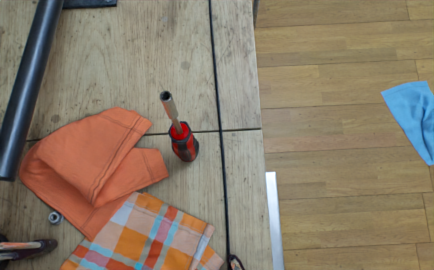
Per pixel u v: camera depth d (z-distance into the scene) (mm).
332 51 1551
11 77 573
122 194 518
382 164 1434
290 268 1344
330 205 1398
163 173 525
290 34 1572
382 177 1421
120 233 506
